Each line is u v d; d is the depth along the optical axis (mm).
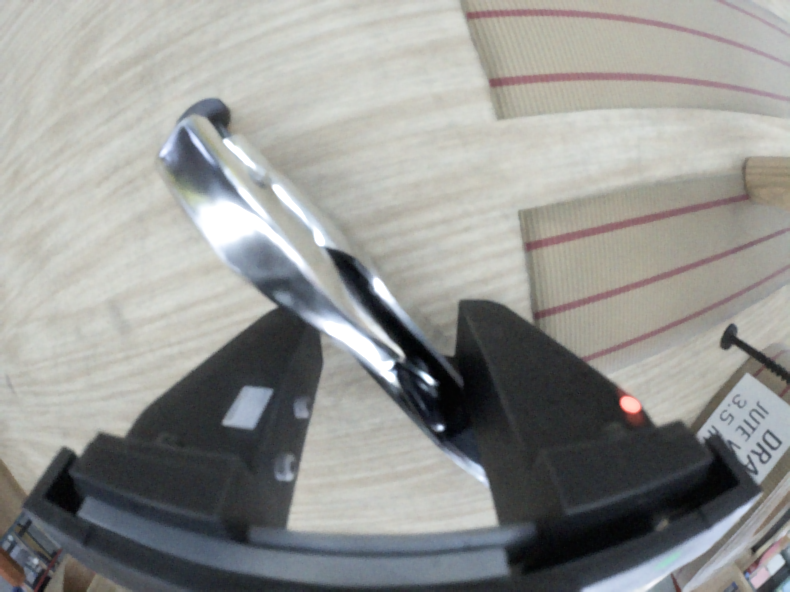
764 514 93
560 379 74
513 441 61
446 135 116
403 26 102
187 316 138
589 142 115
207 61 104
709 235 124
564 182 121
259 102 111
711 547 104
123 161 115
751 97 95
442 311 138
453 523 185
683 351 148
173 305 137
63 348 146
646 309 137
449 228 127
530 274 131
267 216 76
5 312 138
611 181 120
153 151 115
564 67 104
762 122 101
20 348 147
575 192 122
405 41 104
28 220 119
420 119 115
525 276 134
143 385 151
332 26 102
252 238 76
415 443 160
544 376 76
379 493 173
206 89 108
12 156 105
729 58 90
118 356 146
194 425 61
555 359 82
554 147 117
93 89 101
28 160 108
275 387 74
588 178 120
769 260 128
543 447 56
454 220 127
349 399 151
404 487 171
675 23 89
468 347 102
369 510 178
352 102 112
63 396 158
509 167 120
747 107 98
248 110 112
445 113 114
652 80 102
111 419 161
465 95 111
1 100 90
